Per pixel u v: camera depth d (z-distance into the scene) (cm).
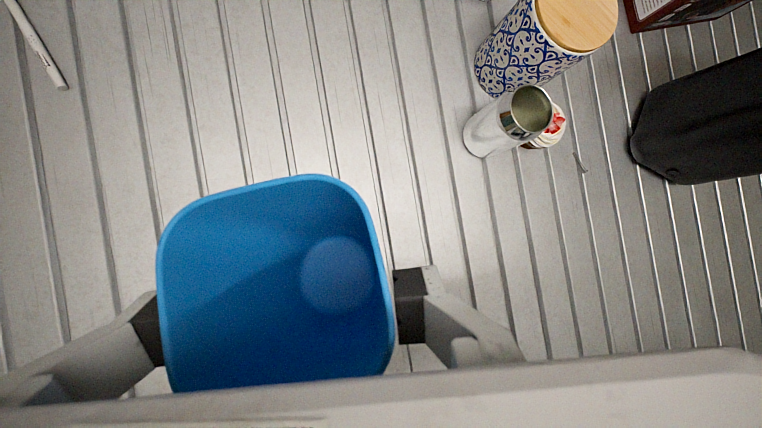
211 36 38.6
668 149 44.3
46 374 7.1
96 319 35.0
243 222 11.3
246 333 11.7
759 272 55.1
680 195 52.3
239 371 10.1
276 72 41.2
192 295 9.6
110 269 35.8
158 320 8.6
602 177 49.4
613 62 50.7
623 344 48.8
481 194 45.0
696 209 53.0
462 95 45.1
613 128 50.2
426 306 8.5
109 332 8.2
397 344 41.7
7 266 33.6
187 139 37.6
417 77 43.8
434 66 44.6
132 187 36.2
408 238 42.6
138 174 36.4
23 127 34.4
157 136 37.0
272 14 40.2
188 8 38.3
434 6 44.8
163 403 5.2
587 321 47.7
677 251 52.0
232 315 11.3
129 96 36.6
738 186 55.4
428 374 5.3
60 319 34.4
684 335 51.3
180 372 8.5
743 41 56.7
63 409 5.3
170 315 8.7
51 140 34.8
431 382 5.1
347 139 41.5
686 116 42.1
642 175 50.9
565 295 47.1
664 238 51.3
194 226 9.5
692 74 44.3
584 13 33.2
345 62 41.9
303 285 18.0
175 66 37.7
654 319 50.2
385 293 8.3
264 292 13.9
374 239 8.6
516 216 46.0
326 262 18.2
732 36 56.9
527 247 46.2
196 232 9.8
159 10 37.6
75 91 35.5
